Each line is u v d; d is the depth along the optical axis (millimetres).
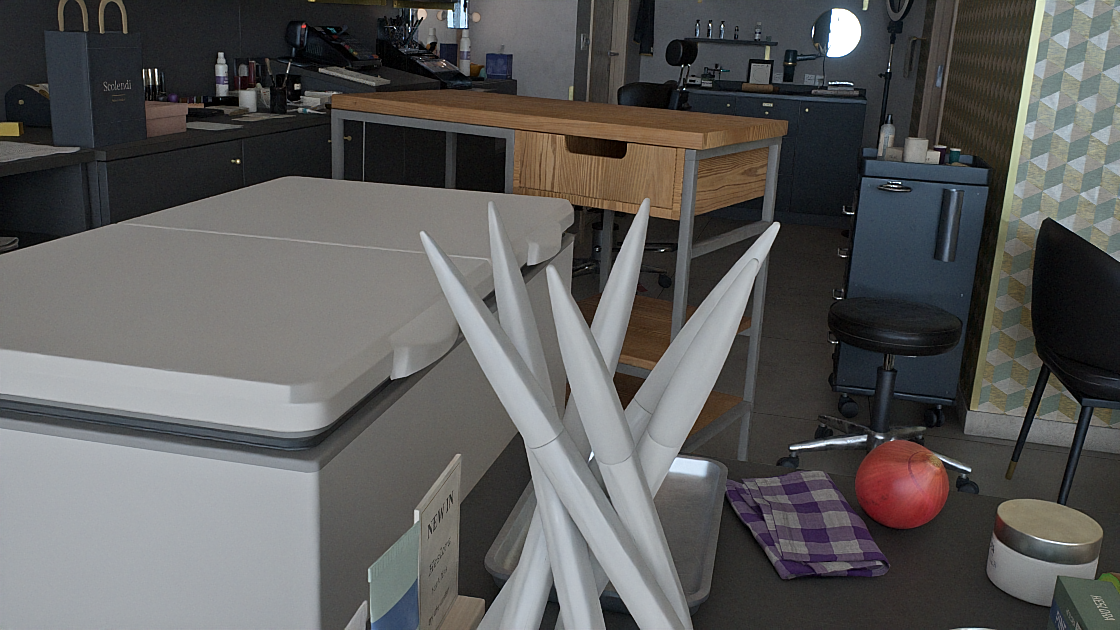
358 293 1211
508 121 2387
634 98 4381
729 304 447
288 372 935
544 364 537
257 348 997
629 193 2252
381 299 1190
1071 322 2461
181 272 1267
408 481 1164
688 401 482
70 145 2108
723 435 3176
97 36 2081
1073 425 3188
